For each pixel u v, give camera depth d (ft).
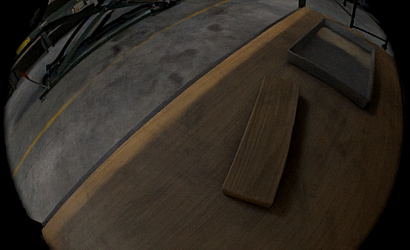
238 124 1.403
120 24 5.610
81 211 1.122
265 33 2.126
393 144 0.967
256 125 1.201
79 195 1.210
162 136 1.443
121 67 3.686
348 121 1.235
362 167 0.982
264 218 0.978
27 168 2.491
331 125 1.252
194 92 1.664
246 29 3.826
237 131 1.370
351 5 5.394
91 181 1.282
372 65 1.427
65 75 4.297
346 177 0.986
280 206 1.002
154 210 1.107
